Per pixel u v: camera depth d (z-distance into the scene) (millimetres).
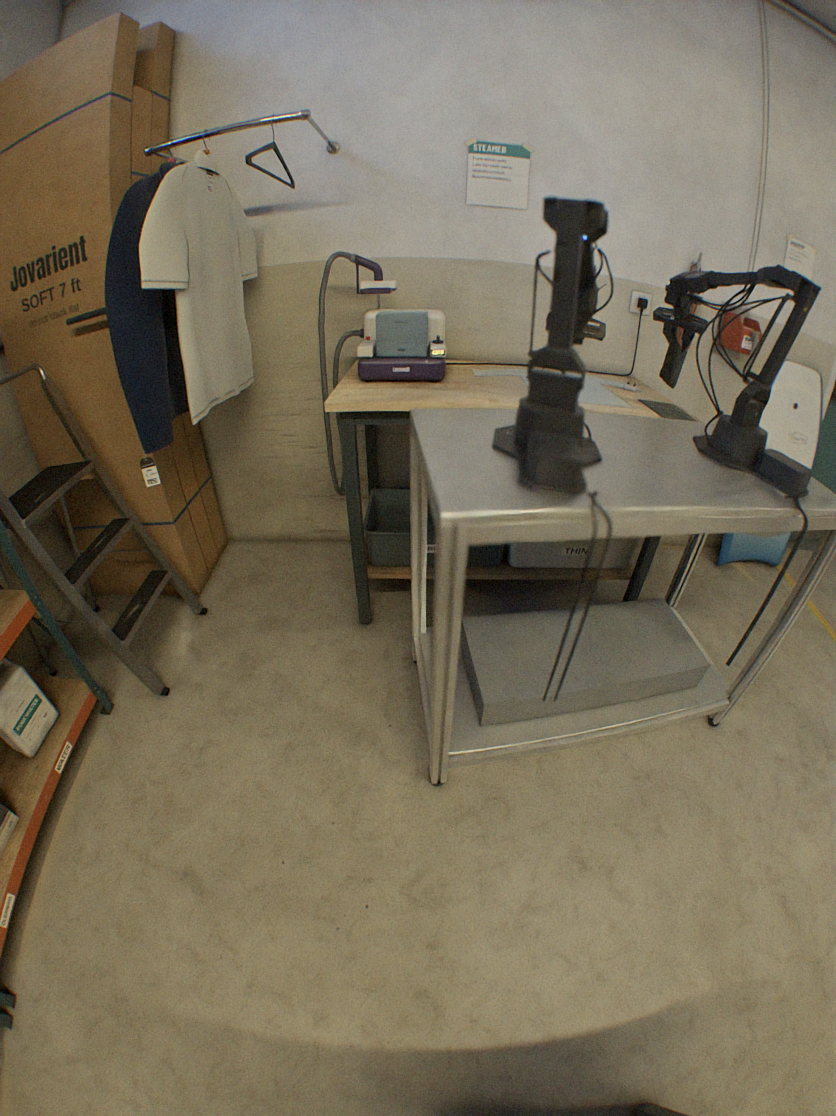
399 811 1037
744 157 920
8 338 902
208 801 1000
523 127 968
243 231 1053
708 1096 380
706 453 841
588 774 1126
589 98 872
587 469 723
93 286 885
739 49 585
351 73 816
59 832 815
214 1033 528
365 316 1203
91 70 410
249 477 1777
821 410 1523
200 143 908
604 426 927
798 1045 404
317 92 852
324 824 993
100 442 1209
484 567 1541
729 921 741
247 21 596
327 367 1510
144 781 1010
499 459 734
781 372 1443
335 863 913
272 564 1839
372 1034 590
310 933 766
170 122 822
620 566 1554
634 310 1373
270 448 1701
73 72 386
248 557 1874
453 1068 532
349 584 1752
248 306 1334
